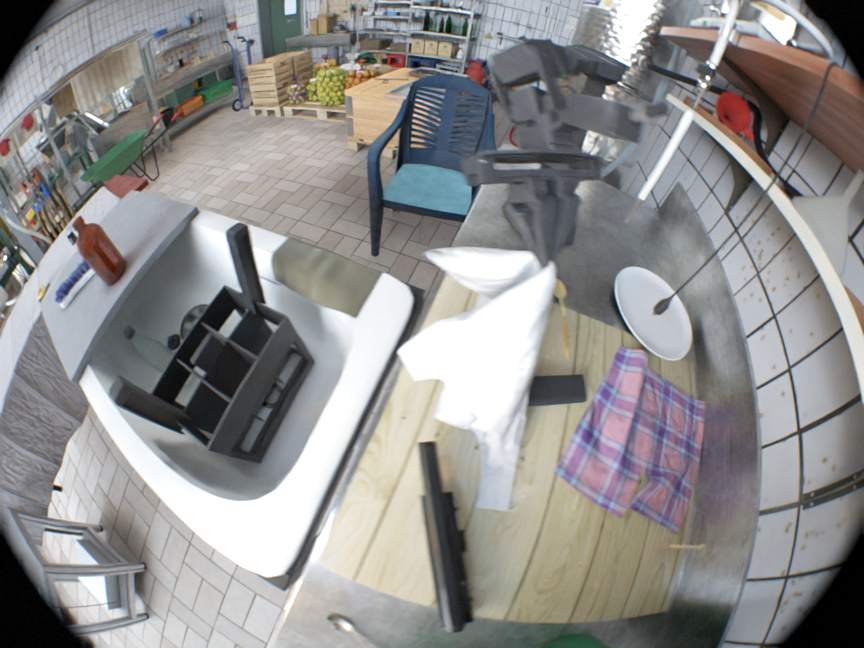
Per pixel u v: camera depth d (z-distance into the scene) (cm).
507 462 38.6
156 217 60.1
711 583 16.9
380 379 48.6
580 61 24.6
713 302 50.8
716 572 17.7
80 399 57.7
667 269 69.4
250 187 192.9
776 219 31.0
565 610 24.7
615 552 30.0
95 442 73.7
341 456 39.7
